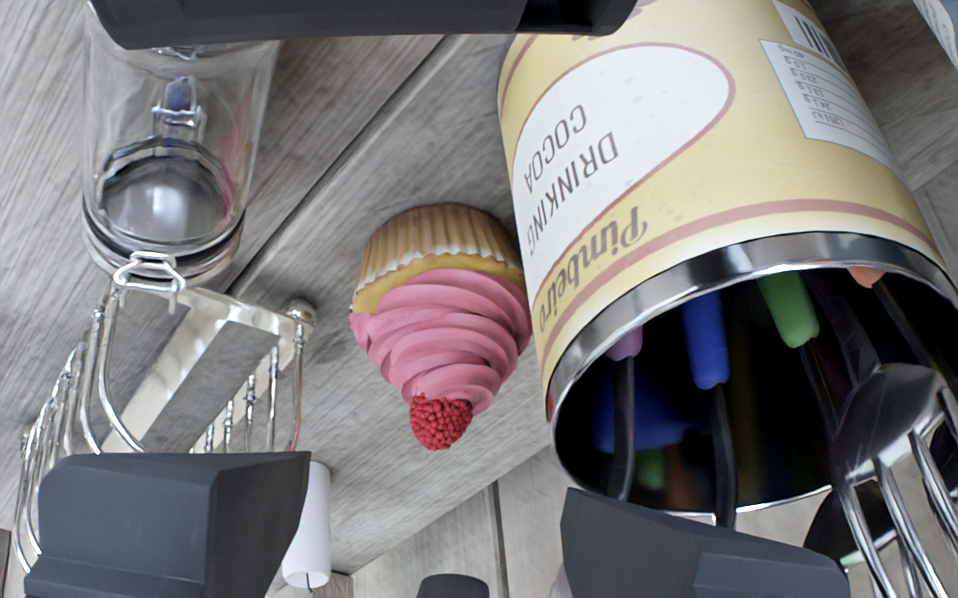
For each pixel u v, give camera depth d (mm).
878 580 168
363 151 314
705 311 273
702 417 280
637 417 277
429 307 314
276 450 471
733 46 211
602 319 201
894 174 201
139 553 158
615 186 209
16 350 400
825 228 180
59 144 306
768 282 262
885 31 264
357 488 504
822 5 258
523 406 443
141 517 156
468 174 323
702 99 205
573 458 250
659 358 290
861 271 231
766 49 211
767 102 200
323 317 386
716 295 274
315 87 291
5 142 304
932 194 379
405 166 319
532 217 240
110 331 328
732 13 219
